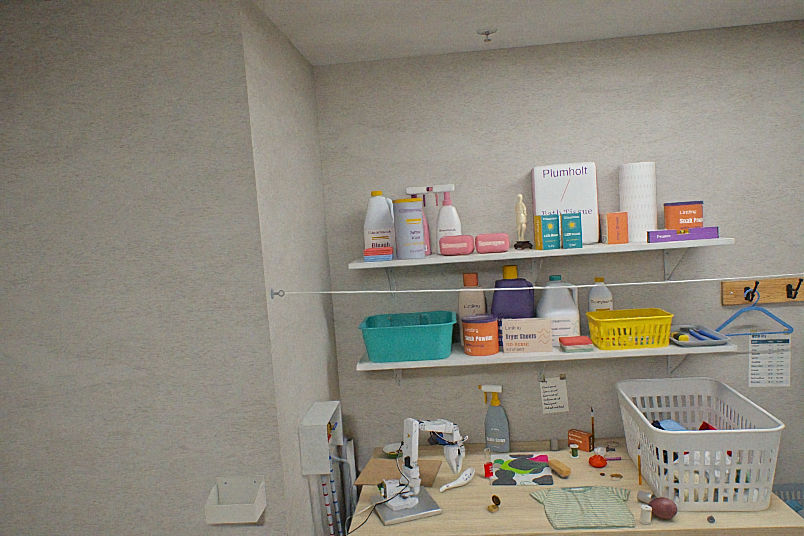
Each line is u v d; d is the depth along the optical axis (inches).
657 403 93.64
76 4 60.82
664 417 89.33
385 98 92.37
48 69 61.64
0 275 64.05
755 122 88.84
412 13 71.94
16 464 65.91
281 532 64.43
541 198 86.99
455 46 87.54
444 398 96.01
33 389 64.97
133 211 62.36
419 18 73.95
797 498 93.43
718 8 78.83
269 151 66.64
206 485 64.55
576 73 90.01
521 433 95.63
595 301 89.38
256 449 63.78
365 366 84.74
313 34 77.26
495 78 90.92
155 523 65.37
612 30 85.26
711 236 81.71
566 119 90.72
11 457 65.87
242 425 63.64
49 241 63.31
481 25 78.53
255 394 63.23
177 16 60.20
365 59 91.12
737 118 88.97
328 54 86.97
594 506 73.07
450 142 92.27
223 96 60.60
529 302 89.91
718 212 90.38
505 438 91.40
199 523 65.01
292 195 75.33
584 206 86.34
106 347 63.94
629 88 89.67
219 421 63.79
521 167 91.84
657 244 80.33
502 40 86.20
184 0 60.01
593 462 84.17
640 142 90.26
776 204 89.68
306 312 78.60
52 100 61.90
